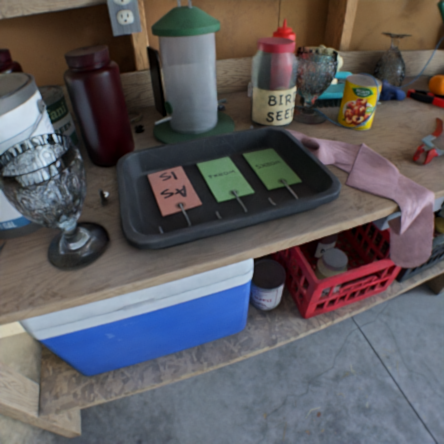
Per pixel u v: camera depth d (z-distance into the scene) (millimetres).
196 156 520
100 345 652
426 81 918
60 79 700
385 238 909
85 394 712
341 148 555
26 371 1009
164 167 508
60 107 501
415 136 609
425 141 562
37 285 333
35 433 857
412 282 971
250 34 800
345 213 426
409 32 958
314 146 528
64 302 320
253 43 820
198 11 459
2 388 570
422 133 621
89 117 448
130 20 566
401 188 466
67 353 630
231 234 398
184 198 445
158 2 668
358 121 608
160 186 467
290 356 1084
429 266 1004
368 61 856
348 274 773
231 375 1033
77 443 843
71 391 715
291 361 1069
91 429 877
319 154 513
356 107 590
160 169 506
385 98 747
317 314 890
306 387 993
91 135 471
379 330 1145
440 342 1086
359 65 856
